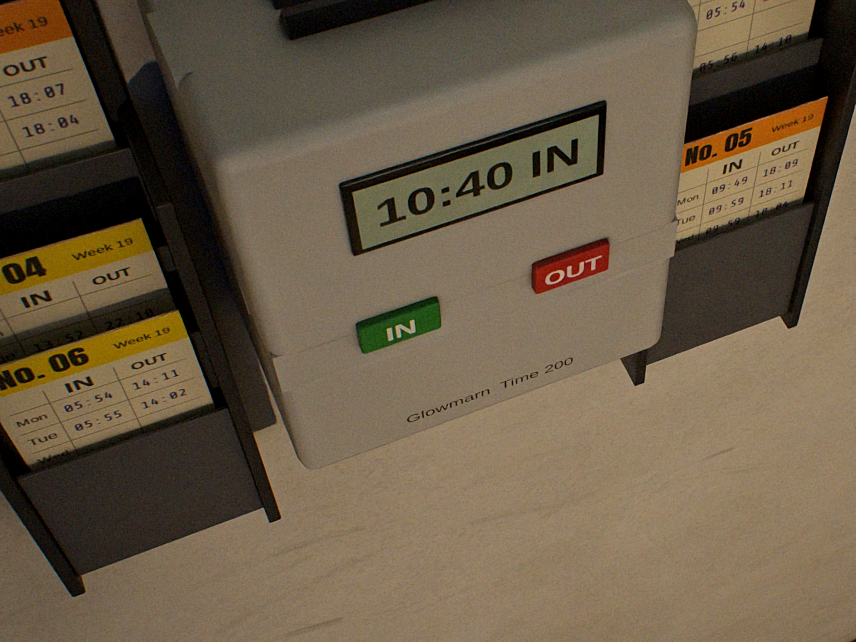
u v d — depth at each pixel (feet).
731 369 3.567
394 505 3.383
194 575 3.245
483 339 2.265
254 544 3.249
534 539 3.868
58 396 2.282
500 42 1.846
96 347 2.226
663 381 3.465
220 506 2.699
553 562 4.044
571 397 3.333
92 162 2.077
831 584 5.273
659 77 1.939
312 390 2.178
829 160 2.625
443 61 1.826
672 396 3.548
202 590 3.314
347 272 1.987
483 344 2.277
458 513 3.556
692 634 5.054
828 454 4.276
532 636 4.419
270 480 3.063
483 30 1.855
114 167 2.101
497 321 2.243
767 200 2.698
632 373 2.969
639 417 3.562
